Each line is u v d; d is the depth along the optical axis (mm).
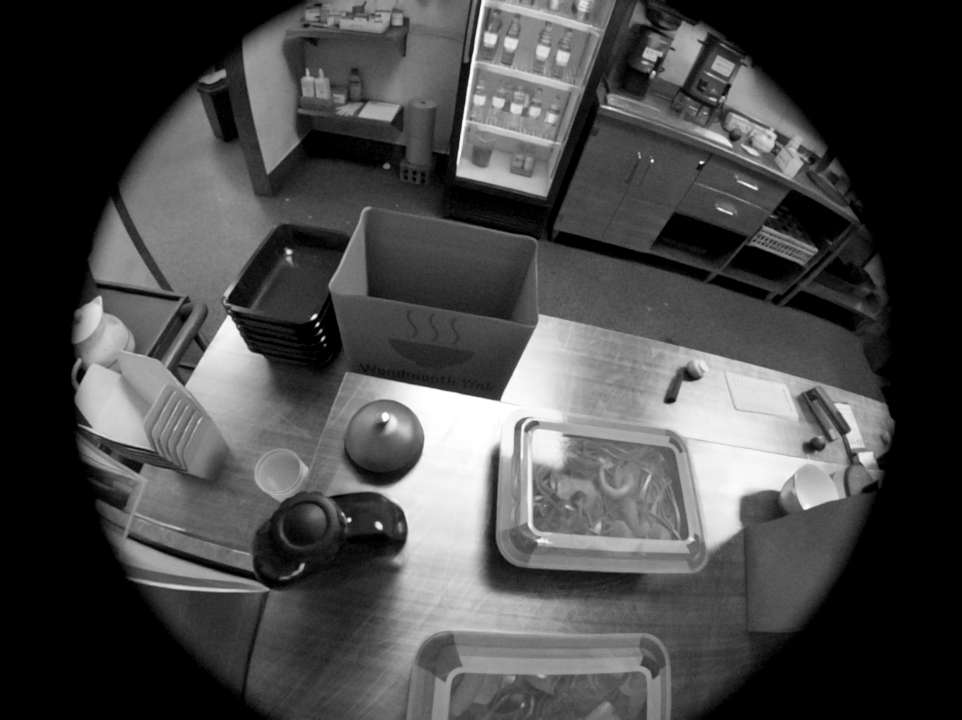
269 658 271
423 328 502
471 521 368
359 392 421
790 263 2372
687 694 306
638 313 2189
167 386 365
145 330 658
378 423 338
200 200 2051
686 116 1849
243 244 1914
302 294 604
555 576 353
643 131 1700
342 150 2538
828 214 2041
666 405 767
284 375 643
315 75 2098
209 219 1975
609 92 1712
